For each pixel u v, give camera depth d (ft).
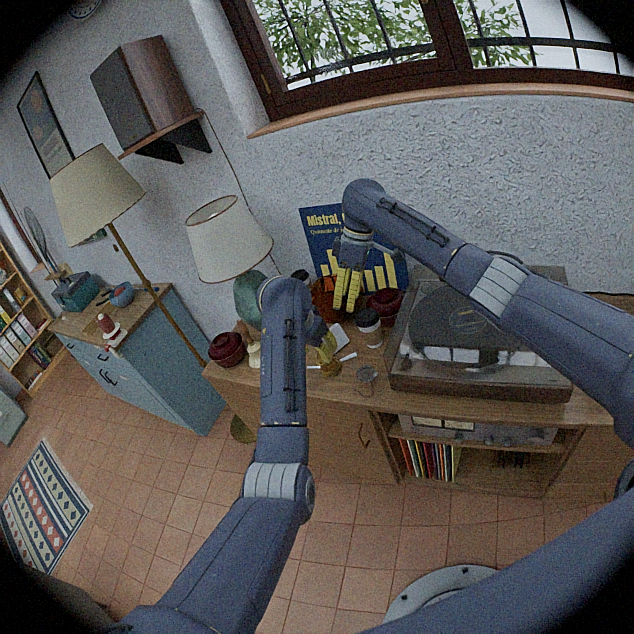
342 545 4.060
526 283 1.404
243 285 3.526
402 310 3.137
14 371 9.710
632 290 2.490
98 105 3.423
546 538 3.086
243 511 1.245
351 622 3.111
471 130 2.350
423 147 2.631
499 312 1.553
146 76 2.454
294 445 1.708
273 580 0.982
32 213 5.916
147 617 0.557
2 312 8.683
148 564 4.316
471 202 2.794
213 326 5.997
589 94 1.647
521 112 2.051
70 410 8.339
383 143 2.748
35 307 10.666
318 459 4.205
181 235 4.631
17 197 6.186
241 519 1.182
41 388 9.981
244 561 0.946
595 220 2.308
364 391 2.866
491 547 3.339
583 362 0.890
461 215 2.924
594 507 3.041
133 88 2.399
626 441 0.639
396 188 3.010
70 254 6.717
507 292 1.539
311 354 3.395
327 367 3.048
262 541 1.087
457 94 2.189
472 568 3.116
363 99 2.916
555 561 0.212
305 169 3.226
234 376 3.495
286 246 4.036
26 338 9.713
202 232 2.975
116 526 5.035
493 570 2.983
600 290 2.699
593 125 1.797
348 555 3.923
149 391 5.465
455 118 2.337
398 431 3.189
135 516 5.166
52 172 4.786
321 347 2.483
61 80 3.232
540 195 2.443
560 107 1.856
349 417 3.042
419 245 1.970
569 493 2.683
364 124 2.685
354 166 3.015
